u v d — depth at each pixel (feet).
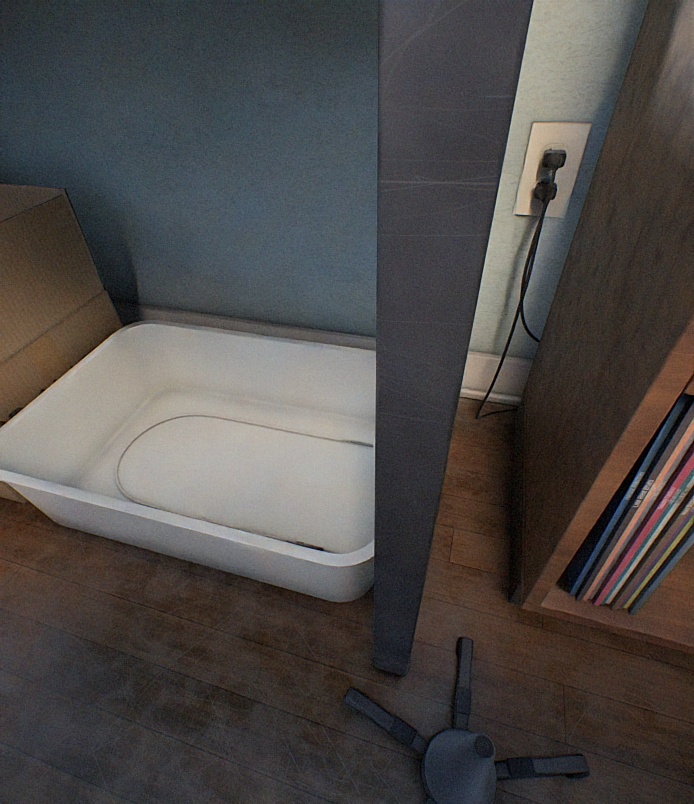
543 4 1.575
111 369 2.556
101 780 1.477
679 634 1.476
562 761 1.395
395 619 1.282
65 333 2.366
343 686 1.652
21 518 2.253
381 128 0.440
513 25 0.361
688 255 0.799
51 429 2.237
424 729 1.546
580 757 1.401
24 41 2.189
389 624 1.321
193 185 2.449
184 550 1.924
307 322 2.869
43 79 2.291
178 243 2.743
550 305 2.317
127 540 2.059
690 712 1.554
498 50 0.374
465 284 0.524
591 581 1.460
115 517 1.857
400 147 0.446
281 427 2.646
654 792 1.404
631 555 1.309
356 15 1.748
